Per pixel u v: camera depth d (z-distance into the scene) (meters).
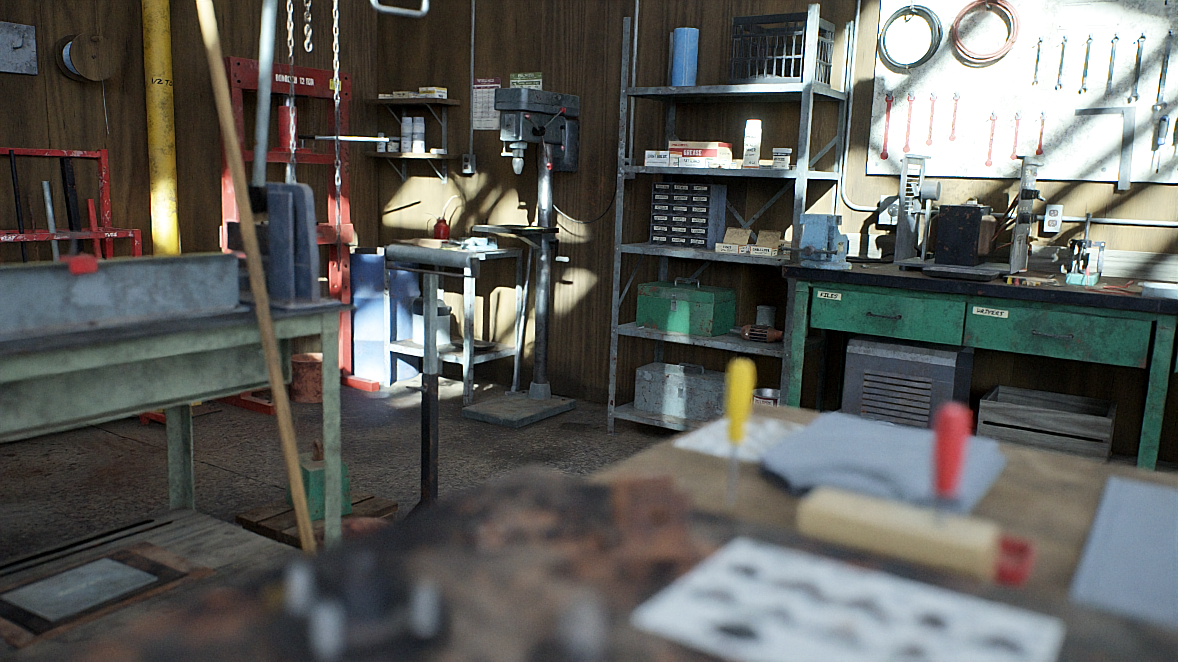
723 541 0.947
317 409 4.631
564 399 4.783
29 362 1.652
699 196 4.120
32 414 1.774
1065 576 1.012
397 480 3.625
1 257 3.859
